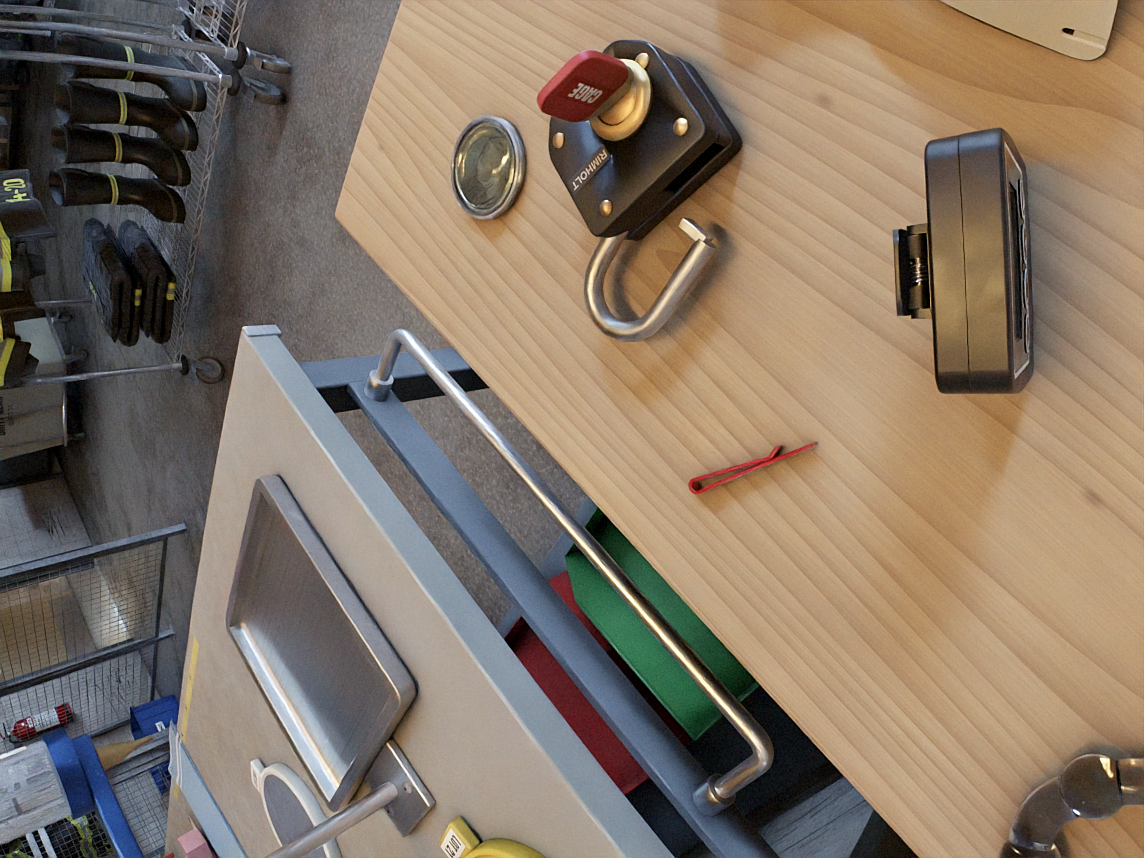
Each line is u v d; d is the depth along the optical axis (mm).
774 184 219
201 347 2888
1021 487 187
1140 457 165
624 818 407
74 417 4912
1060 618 184
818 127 206
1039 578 187
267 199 2274
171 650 4195
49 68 4126
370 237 370
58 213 4344
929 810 220
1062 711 187
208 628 810
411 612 487
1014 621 193
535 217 289
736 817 464
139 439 3776
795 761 1074
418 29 315
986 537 195
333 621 564
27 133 4807
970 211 127
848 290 210
